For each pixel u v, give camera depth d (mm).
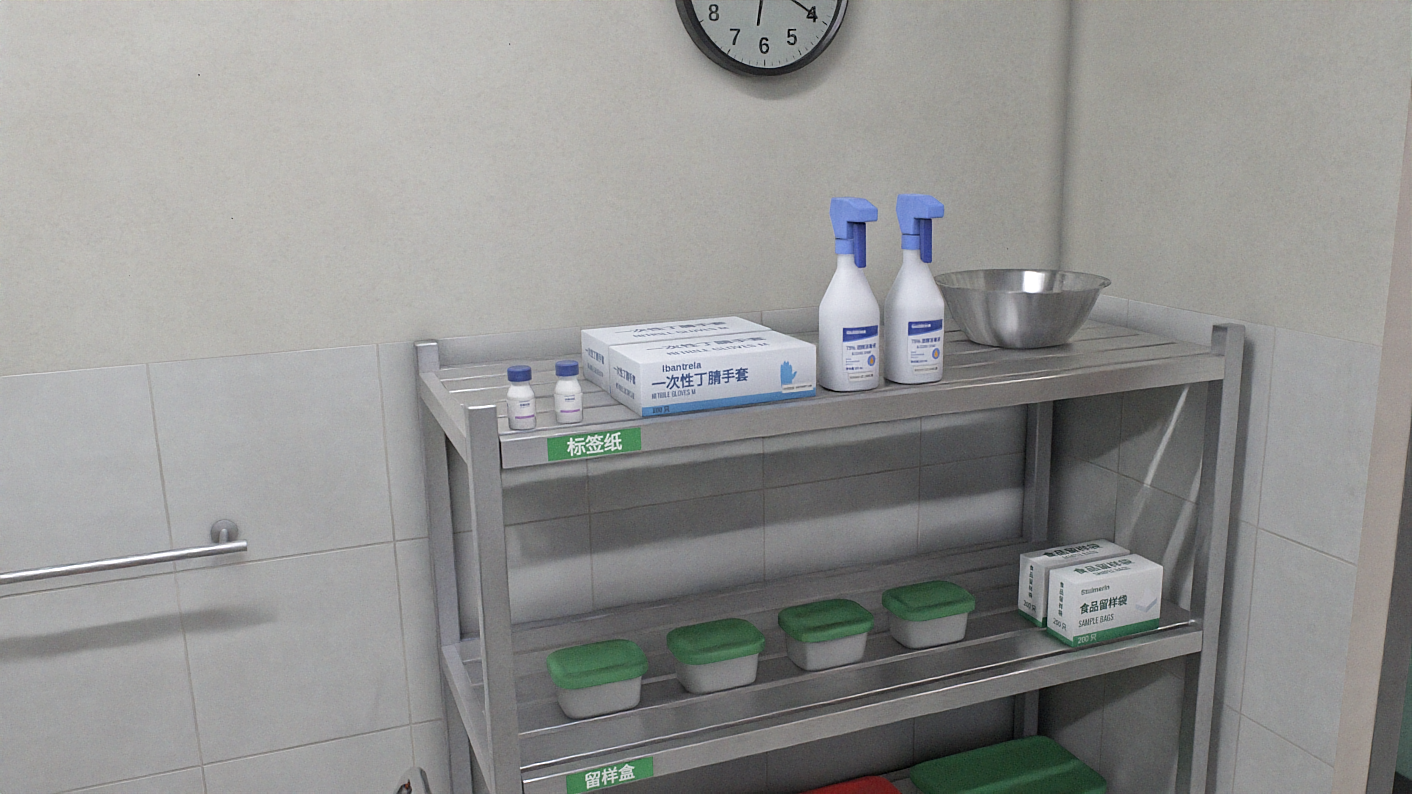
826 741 2087
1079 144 1977
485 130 1649
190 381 1575
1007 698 2222
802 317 1894
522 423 1313
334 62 1558
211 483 1612
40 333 1496
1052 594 1717
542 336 1741
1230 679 1780
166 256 1532
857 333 1447
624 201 1745
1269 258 1629
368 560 1715
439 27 1598
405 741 1794
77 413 1532
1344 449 1546
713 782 2016
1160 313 1840
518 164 1676
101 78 1463
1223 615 1780
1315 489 1596
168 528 1603
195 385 1578
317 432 1650
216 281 1561
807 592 1910
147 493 1584
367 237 1620
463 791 1805
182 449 1589
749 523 1937
